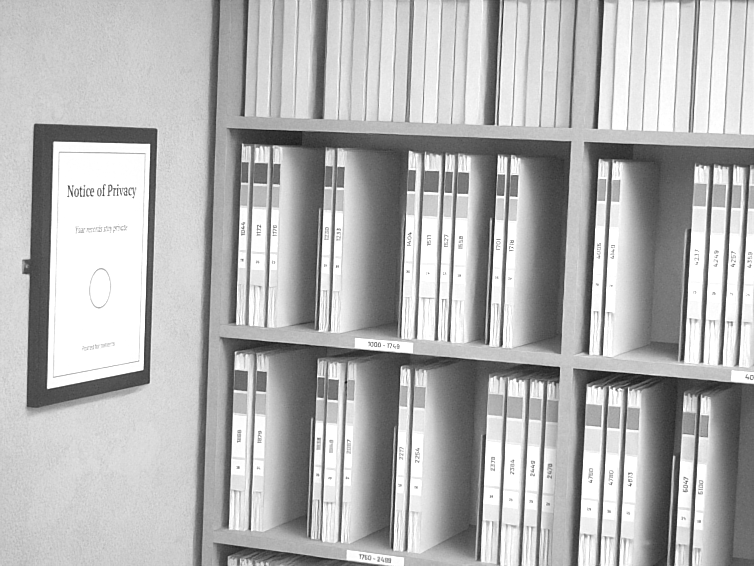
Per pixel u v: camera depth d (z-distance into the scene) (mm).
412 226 2906
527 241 2893
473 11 2861
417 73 2904
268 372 3038
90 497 2761
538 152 3101
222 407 3055
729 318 2721
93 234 2684
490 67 2907
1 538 2549
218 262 3022
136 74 2803
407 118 2920
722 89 2714
